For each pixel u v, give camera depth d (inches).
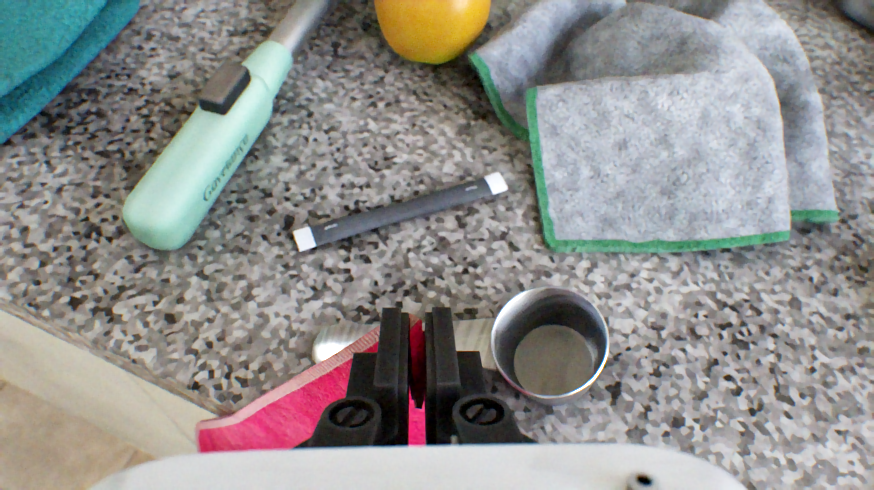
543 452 3.52
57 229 11.41
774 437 10.01
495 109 13.58
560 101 11.93
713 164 11.92
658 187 12.17
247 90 12.24
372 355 6.04
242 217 11.86
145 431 29.70
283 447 9.61
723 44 11.60
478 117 13.94
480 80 14.70
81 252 11.15
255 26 15.33
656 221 12.09
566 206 12.35
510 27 13.43
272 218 11.90
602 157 12.36
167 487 3.22
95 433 42.31
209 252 11.34
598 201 12.40
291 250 11.50
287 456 3.45
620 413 10.08
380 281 11.24
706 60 11.53
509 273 11.53
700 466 3.46
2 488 39.91
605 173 12.42
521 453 3.51
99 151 12.59
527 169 13.11
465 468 3.38
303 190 12.35
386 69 14.70
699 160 11.95
